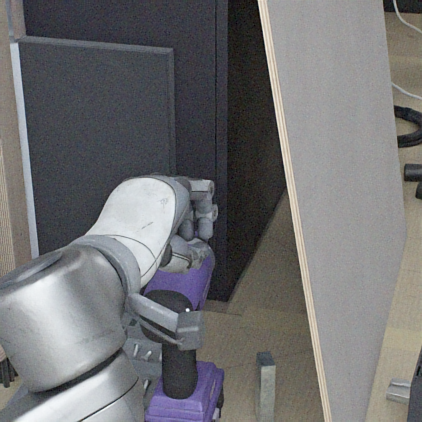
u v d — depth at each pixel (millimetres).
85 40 1238
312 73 937
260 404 1097
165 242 753
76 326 626
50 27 1243
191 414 1050
